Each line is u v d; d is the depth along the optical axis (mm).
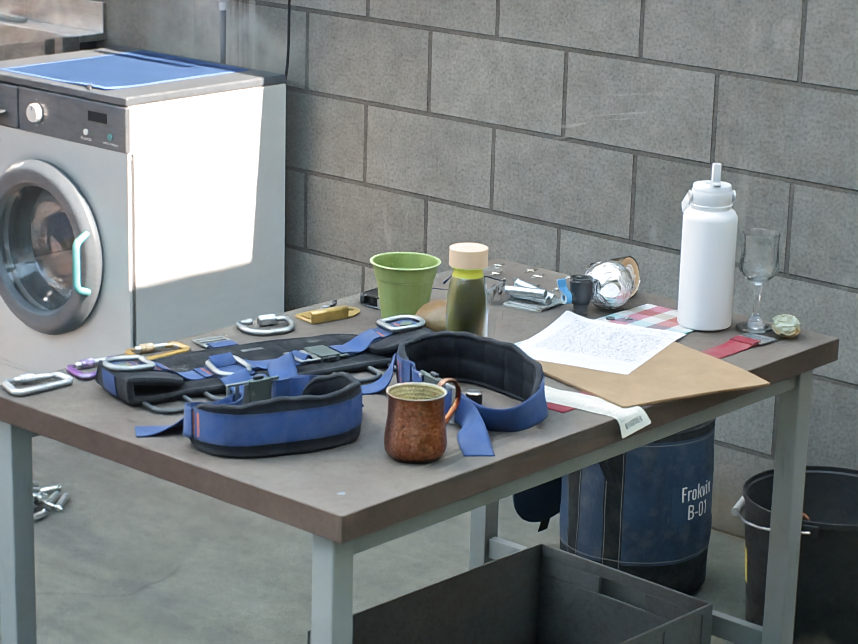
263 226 5411
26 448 3347
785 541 3785
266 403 3027
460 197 5159
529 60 4945
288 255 5583
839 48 4409
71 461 5170
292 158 5508
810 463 4641
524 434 3173
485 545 4262
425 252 5265
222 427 3028
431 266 3646
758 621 4202
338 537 2851
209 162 5233
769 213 4594
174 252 5206
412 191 5257
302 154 5482
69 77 5238
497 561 4051
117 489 4996
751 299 4664
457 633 4009
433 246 5245
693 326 3715
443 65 5118
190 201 5212
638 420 3287
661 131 4739
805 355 3633
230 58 5591
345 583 2923
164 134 5108
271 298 5482
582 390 3376
